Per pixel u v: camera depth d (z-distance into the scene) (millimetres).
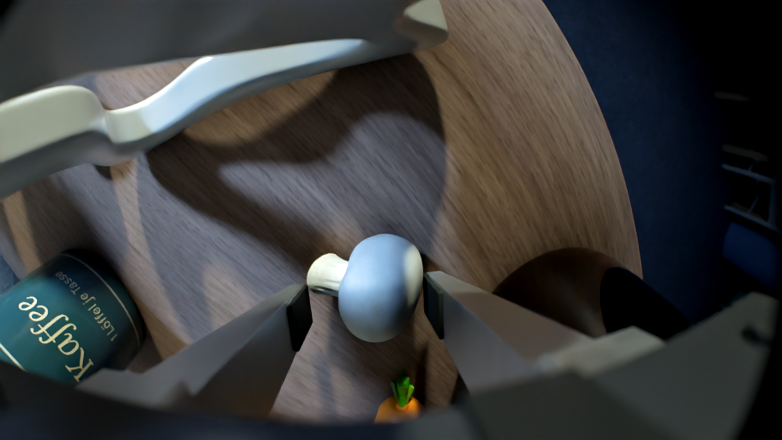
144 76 104
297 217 139
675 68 679
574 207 134
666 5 540
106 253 150
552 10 685
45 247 149
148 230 143
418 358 184
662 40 634
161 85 108
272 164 128
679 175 918
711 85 656
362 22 51
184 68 105
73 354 106
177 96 91
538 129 117
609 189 128
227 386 54
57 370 92
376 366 187
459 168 128
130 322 158
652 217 1035
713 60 585
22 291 96
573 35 718
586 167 124
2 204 130
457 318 86
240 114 117
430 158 126
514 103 112
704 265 1176
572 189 130
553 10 684
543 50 99
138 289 162
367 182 132
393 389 186
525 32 96
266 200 135
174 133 105
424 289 131
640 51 688
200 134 120
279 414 219
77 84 100
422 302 162
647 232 1074
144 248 148
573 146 119
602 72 766
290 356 102
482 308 74
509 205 135
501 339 54
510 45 100
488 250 147
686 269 1187
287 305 106
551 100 110
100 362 125
